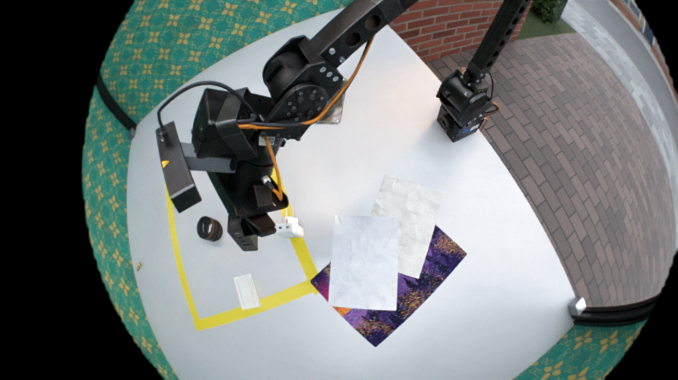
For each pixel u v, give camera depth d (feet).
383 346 1.434
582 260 3.916
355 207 1.845
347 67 2.428
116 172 1.681
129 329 0.624
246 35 2.571
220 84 0.577
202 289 1.533
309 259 1.686
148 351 0.761
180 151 0.620
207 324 1.404
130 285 1.257
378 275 1.642
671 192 4.278
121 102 1.759
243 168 0.870
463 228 1.771
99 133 1.232
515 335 1.408
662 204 4.162
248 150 0.773
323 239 1.748
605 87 6.102
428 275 1.638
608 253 3.889
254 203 0.914
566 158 4.897
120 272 1.153
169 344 1.197
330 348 1.420
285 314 1.513
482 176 1.935
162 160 0.570
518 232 1.742
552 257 1.641
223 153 0.733
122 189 1.770
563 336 1.330
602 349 0.709
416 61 2.459
